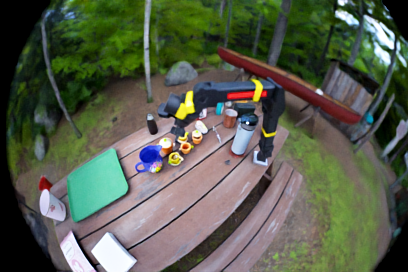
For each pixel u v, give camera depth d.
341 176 1.431
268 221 0.668
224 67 4.696
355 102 2.074
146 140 0.670
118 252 0.198
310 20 10.923
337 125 2.878
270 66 2.789
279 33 3.582
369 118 1.666
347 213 0.872
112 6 1.025
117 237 0.262
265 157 0.615
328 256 0.477
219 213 0.445
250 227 0.637
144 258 0.238
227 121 0.811
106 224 0.285
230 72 4.446
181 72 2.919
